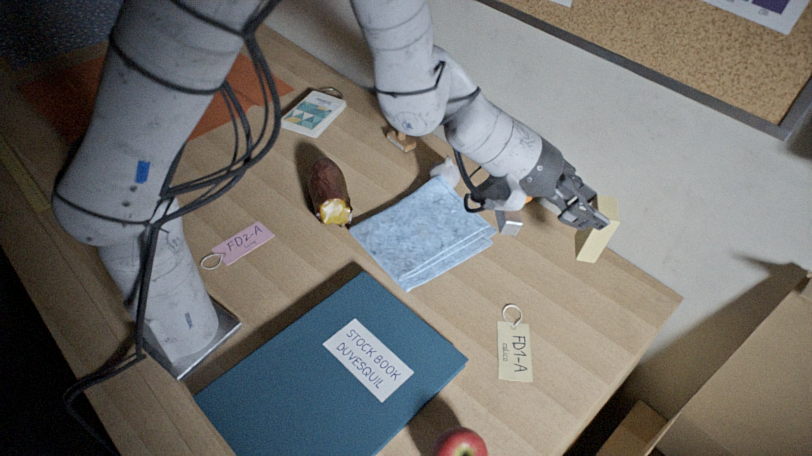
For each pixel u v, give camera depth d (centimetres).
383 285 84.9
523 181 66.3
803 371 72.1
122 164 47.5
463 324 80.4
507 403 72.1
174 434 67.7
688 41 65.3
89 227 51.8
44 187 97.4
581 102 82.5
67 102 115.3
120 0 148.9
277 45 135.2
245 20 41.3
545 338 79.2
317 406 68.4
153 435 67.6
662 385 100.5
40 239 88.9
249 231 91.5
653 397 104.0
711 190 73.9
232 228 92.1
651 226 84.3
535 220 95.9
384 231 90.9
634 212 85.4
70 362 74.0
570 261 89.6
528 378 74.5
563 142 89.0
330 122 113.2
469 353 77.1
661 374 99.2
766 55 59.9
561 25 77.0
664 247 84.5
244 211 95.0
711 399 83.5
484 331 79.7
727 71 63.7
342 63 126.3
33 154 103.5
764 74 60.9
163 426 68.4
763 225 71.0
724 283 79.7
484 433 69.2
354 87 123.3
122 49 41.3
